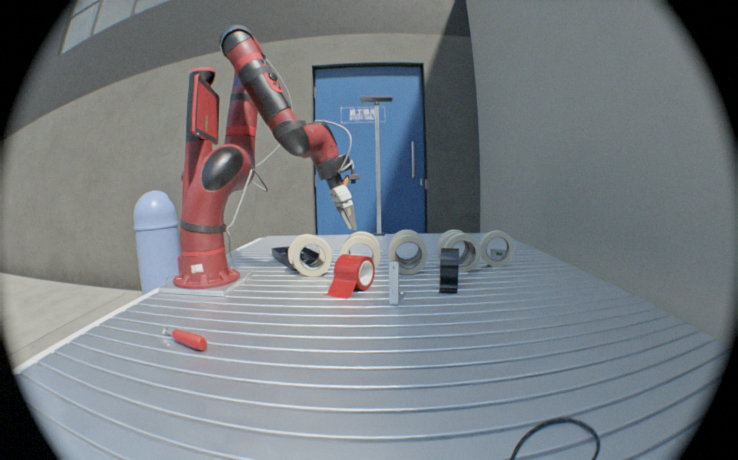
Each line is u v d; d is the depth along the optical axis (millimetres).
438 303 766
